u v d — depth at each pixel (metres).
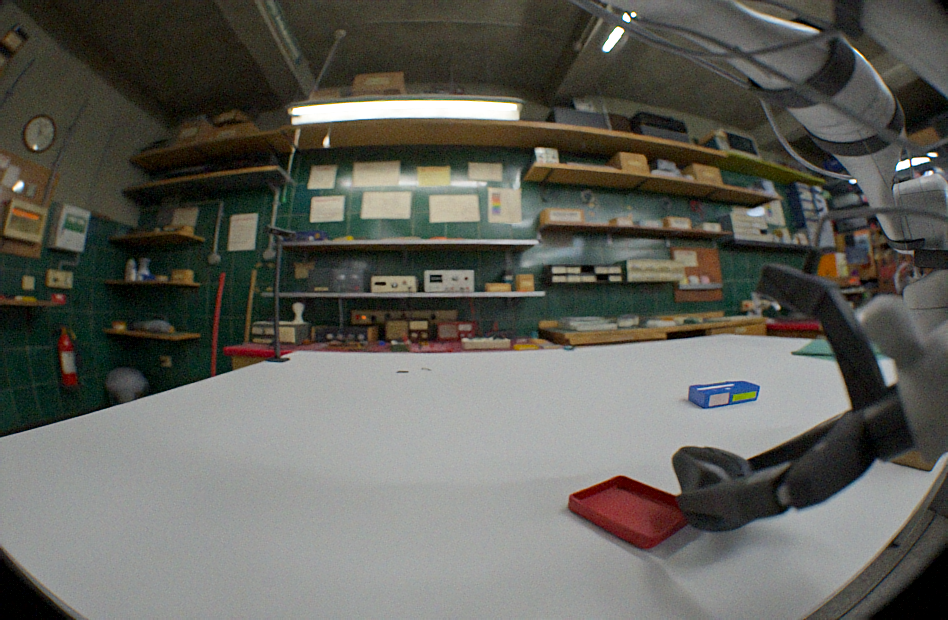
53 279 1.104
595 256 2.206
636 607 0.087
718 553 0.118
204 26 1.173
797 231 2.425
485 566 0.153
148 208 1.974
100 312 1.557
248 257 2.015
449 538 0.190
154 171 2.010
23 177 0.753
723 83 1.872
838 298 0.118
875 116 0.090
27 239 0.847
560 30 1.593
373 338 1.785
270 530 0.170
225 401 0.501
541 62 1.989
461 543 0.183
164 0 0.788
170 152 1.773
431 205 2.151
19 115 0.540
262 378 0.722
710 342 1.193
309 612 0.086
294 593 0.101
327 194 2.108
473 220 2.162
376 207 2.121
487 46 1.824
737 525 0.122
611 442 0.372
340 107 1.557
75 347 1.185
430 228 2.137
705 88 2.005
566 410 0.529
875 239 1.927
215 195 2.039
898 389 0.067
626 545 0.159
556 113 1.971
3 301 0.602
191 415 0.397
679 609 0.074
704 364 0.788
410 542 0.182
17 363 0.737
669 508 0.195
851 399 0.094
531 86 2.319
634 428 0.411
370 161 2.158
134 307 1.879
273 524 0.180
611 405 0.534
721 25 0.103
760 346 0.941
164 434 0.303
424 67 2.062
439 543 0.183
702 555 0.122
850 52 0.070
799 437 0.145
